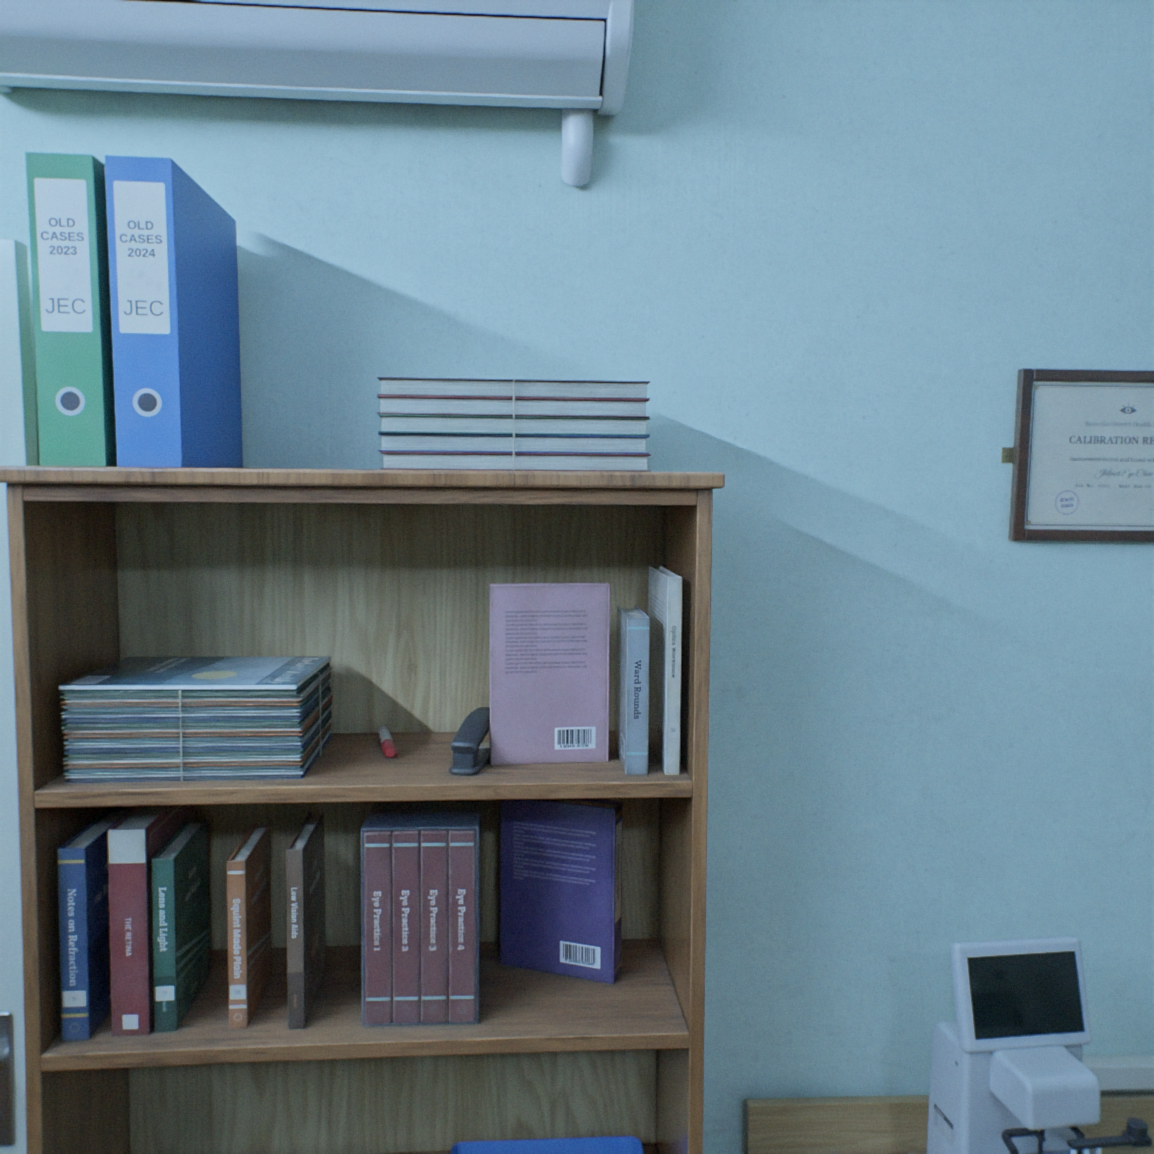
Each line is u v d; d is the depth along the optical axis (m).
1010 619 1.599
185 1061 1.270
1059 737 1.620
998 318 1.557
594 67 1.357
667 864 1.489
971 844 1.626
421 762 1.360
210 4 1.322
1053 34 1.526
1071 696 1.616
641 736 1.302
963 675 1.602
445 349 1.510
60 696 1.301
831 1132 1.612
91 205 1.174
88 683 1.270
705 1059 1.629
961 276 1.548
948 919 1.635
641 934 1.576
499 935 1.562
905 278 1.543
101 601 1.427
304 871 1.307
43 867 1.258
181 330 1.206
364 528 1.497
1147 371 1.560
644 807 1.560
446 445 1.261
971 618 1.595
